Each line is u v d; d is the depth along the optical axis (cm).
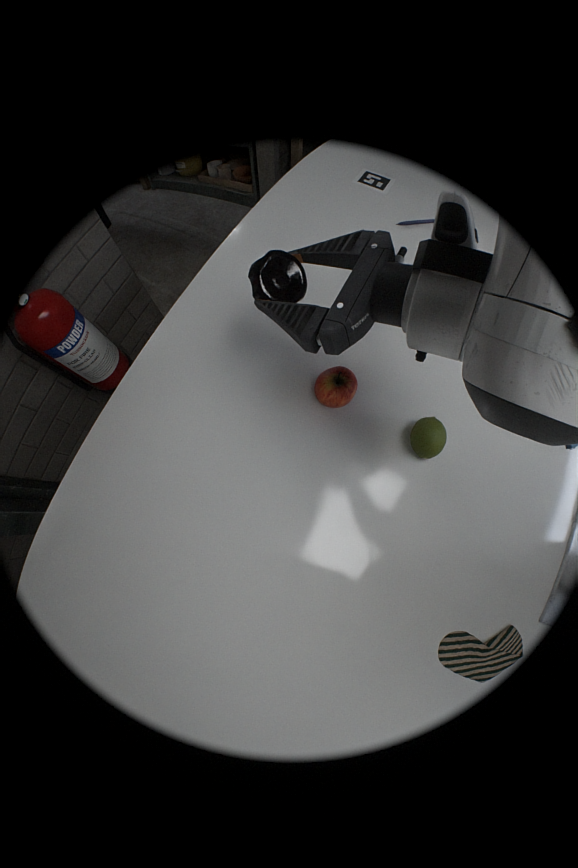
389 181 61.5
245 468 47.3
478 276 16.8
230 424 48.7
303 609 43.2
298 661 41.6
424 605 43.4
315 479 47.1
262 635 42.4
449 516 46.1
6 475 70.1
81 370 68.2
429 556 44.9
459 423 49.2
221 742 38.4
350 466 47.6
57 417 82.0
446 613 43.1
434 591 43.8
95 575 43.6
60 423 84.2
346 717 39.8
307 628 42.7
